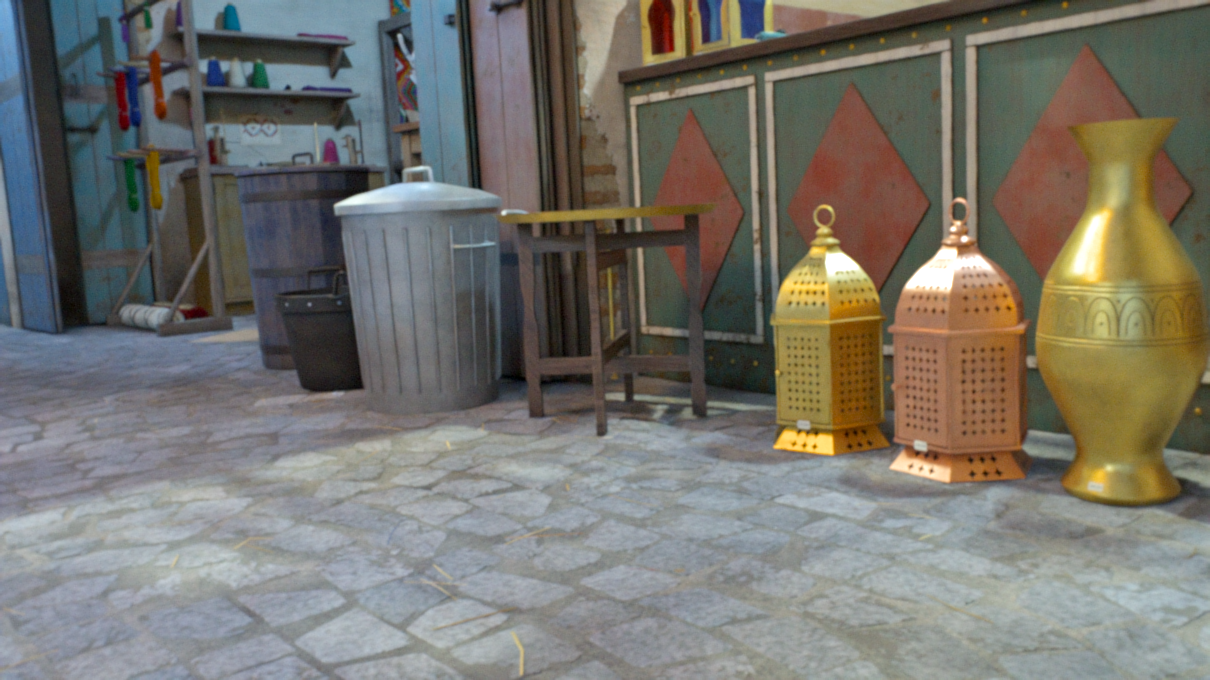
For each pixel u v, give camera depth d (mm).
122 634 1170
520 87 2619
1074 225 1806
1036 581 1185
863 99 2116
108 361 3740
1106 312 1389
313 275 3208
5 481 1947
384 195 2342
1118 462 1449
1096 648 1008
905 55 2022
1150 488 1432
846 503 1518
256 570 1360
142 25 5355
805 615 1117
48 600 1293
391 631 1133
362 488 1753
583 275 2650
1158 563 1220
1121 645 1009
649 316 2709
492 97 2720
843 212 2182
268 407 2592
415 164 3628
